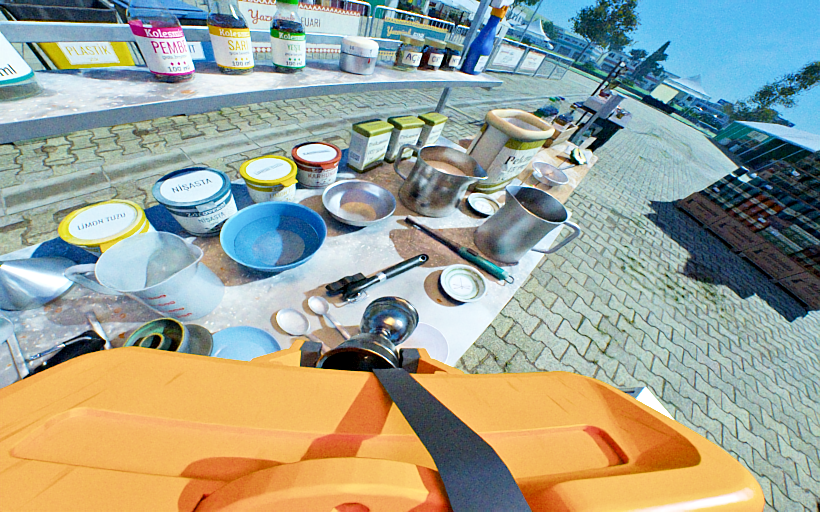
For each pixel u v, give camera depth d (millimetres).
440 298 479
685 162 6063
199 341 311
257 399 66
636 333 1498
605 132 3849
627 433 60
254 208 442
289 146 1983
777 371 1549
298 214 479
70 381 57
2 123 155
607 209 2602
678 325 1642
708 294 2019
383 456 53
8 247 939
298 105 2539
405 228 581
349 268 478
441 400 77
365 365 148
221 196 392
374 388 81
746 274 2515
